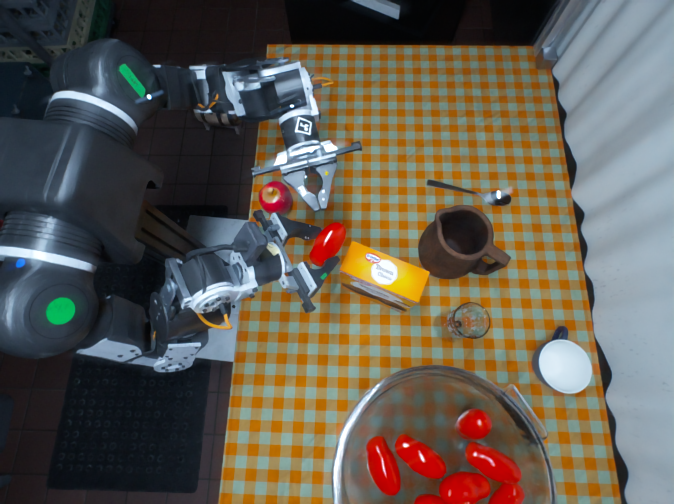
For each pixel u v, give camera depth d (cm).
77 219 39.8
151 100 50.0
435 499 49.5
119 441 143.6
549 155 90.0
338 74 98.3
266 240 43.8
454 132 92.4
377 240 84.8
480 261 74.1
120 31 203.1
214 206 171.3
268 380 76.7
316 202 55.5
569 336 77.8
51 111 43.3
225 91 62.5
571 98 90.4
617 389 72.0
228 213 170.5
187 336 52.4
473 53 99.2
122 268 163.6
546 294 80.4
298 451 72.8
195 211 170.1
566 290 80.5
